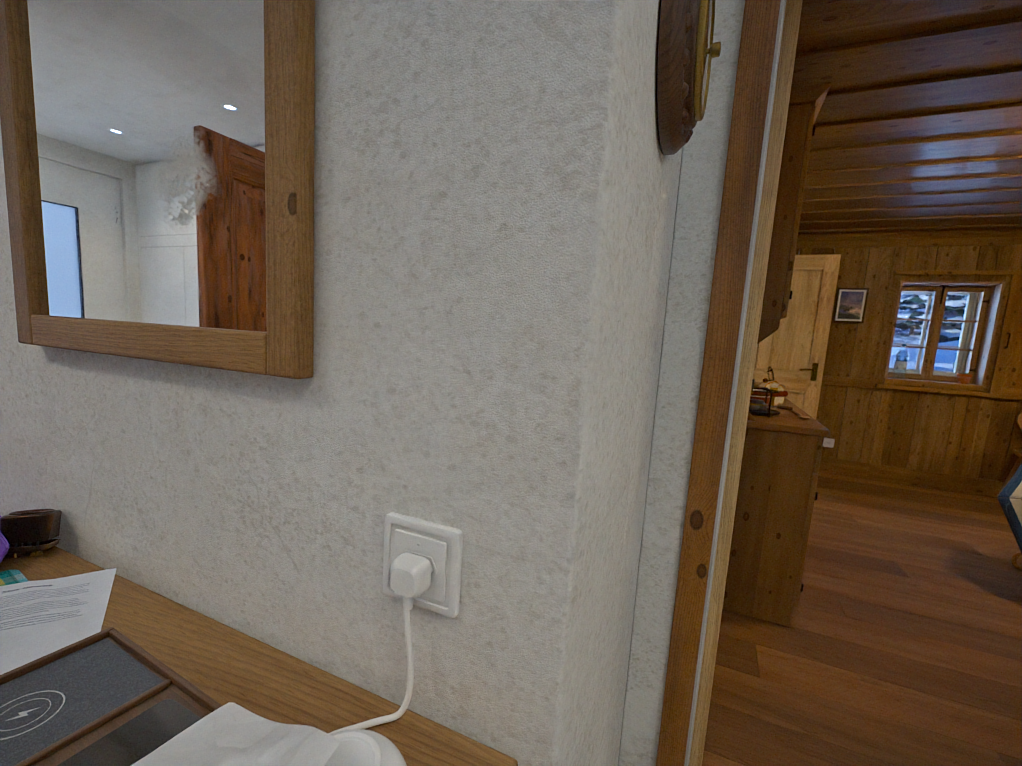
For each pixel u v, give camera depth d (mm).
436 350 429
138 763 365
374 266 449
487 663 440
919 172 2777
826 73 1843
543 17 360
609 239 387
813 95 1760
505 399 405
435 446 440
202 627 569
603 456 465
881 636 1964
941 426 4175
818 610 2133
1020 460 3875
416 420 446
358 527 491
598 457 443
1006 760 1390
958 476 4152
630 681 941
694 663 872
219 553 593
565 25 353
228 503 576
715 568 1120
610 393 463
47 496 769
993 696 1651
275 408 525
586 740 563
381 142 432
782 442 1933
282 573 547
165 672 472
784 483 1944
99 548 716
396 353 448
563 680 413
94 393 678
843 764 1343
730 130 764
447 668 460
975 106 2018
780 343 3963
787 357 3952
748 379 1051
